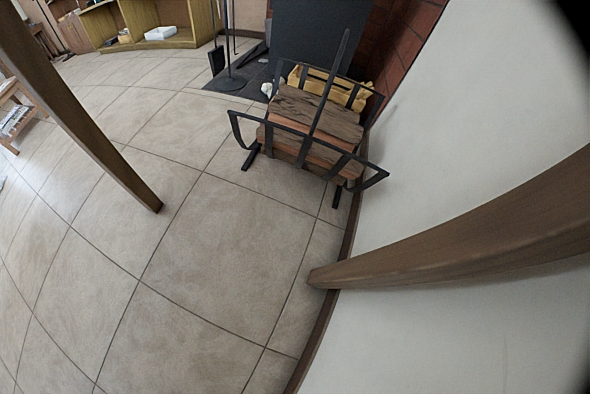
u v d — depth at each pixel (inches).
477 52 4.34
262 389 16.80
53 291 19.71
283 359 18.08
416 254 6.20
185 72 37.41
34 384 13.61
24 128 35.86
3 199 25.80
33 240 22.41
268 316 19.87
